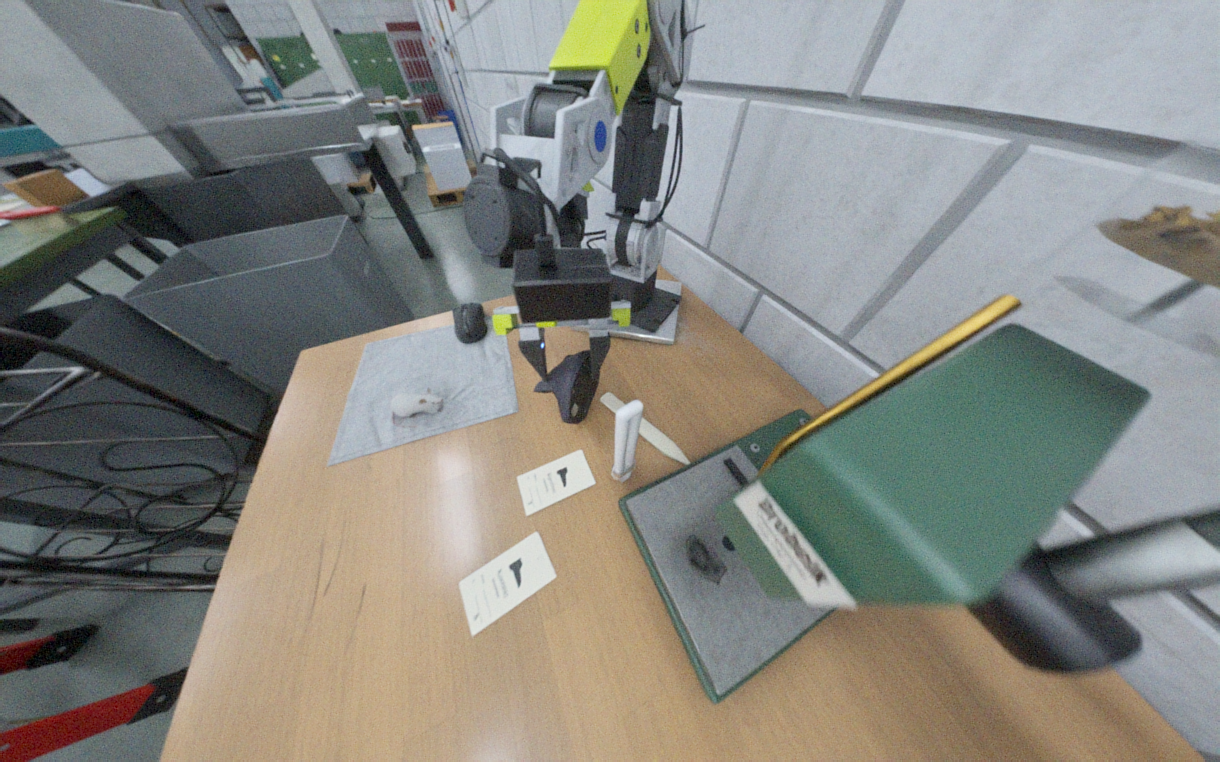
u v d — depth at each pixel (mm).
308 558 284
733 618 218
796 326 425
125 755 695
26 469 571
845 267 336
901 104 249
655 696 218
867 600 89
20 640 844
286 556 286
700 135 463
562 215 257
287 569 278
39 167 3575
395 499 323
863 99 272
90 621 882
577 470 339
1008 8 178
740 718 208
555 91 216
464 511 313
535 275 167
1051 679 210
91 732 633
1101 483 210
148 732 724
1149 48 140
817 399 402
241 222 1503
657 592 262
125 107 1105
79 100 1042
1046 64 173
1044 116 182
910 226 270
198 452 1009
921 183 252
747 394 410
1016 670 216
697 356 463
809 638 237
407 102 5054
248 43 6094
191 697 218
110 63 1092
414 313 1983
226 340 1090
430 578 272
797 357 442
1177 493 178
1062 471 80
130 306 942
